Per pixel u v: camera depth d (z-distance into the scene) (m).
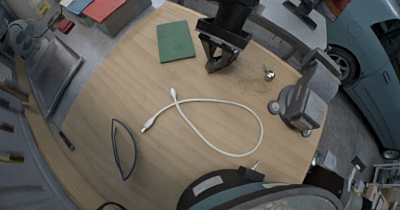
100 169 0.293
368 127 1.393
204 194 0.220
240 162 0.327
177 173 0.311
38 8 0.485
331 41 0.970
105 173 0.292
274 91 0.381
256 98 0.371
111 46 0.385
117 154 0.277
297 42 0.463
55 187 0.175
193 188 0.259
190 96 0.360
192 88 0.366
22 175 0.100
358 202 0.199
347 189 0.191
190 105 0.354
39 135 0.226
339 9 0.680
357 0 0.492
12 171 0.076
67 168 0.248
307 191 0.097
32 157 0.165
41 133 0.241
